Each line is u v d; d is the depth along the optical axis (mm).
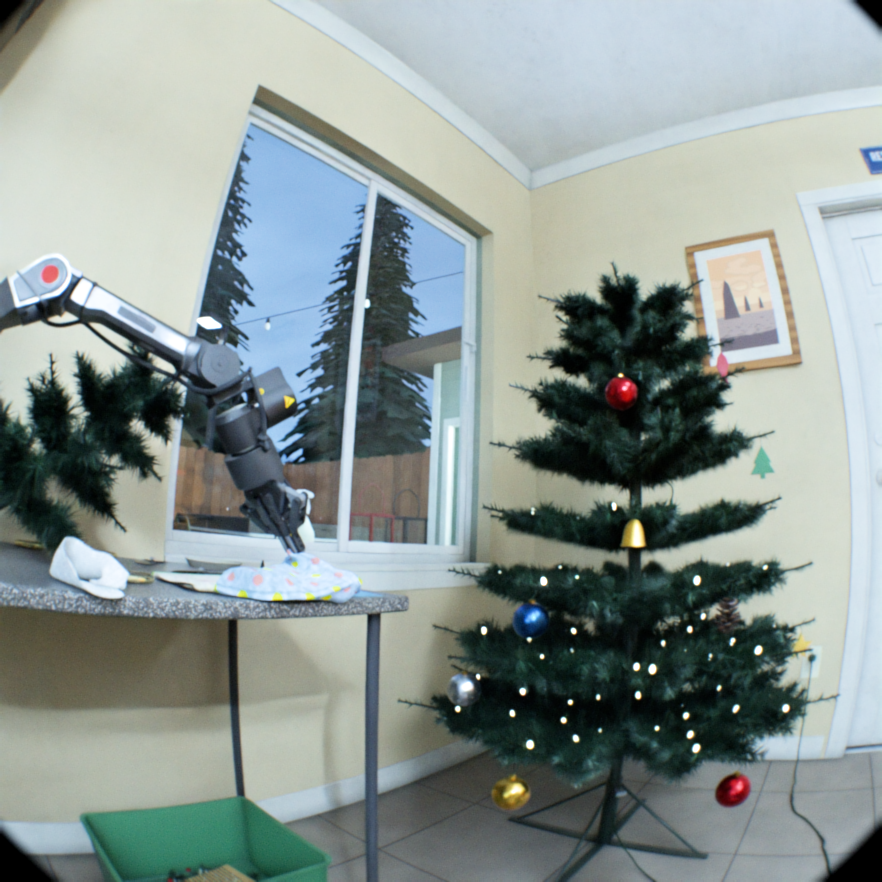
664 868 844
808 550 1462
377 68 1735
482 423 2072
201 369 656
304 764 1216
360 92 1660
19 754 659
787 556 1510
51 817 656
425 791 1422
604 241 2210
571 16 1466
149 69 1031
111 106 960
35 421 683
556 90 1884
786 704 846
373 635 797
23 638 751
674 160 2020
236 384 684
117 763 835
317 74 1505
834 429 1469
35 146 813
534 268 2436
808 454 1524
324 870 710
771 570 935
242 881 701
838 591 1352
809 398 1548
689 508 1791
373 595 793
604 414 1195
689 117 1897
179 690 1005
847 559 1355
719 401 1114
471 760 1701
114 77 953
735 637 1037
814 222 1570
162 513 1056
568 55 1673
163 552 1044
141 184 1047
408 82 1846
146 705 933
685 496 1810
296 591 649
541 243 2433
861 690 1237
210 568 971
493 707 1045
